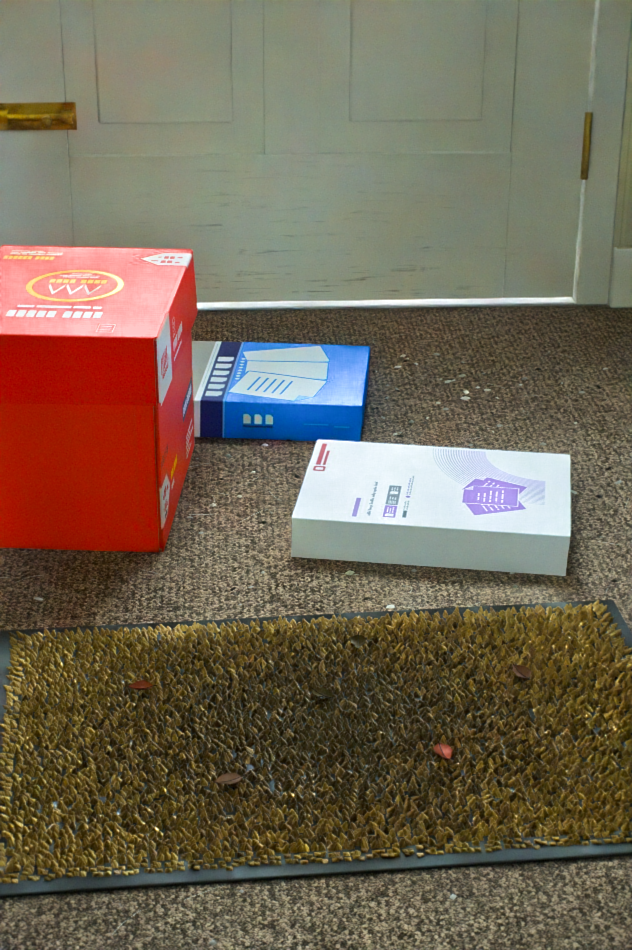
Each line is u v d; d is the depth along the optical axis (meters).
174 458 1.885
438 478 1.883
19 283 1.861
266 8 2.350
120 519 1.806
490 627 1.664
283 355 2.223
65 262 1.930
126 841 1.358
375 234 2.502
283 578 1.771
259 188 2.461
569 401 2.218
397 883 1.319
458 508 1.814
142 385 1.731
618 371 2.318
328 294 2.538
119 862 1.332
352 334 2.446
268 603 1.723
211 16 2.356
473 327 2.475
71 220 2.465
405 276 2.533
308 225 2.490
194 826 1.366
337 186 2.467
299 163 2.448
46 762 1.454
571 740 1.486
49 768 1.449
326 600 1.729
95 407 1.751
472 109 2.434
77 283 1.862
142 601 1.725
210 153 2.445
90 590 1.746
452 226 2.503
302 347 2.251
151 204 2.462
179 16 2.353
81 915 1.282
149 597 1.733
